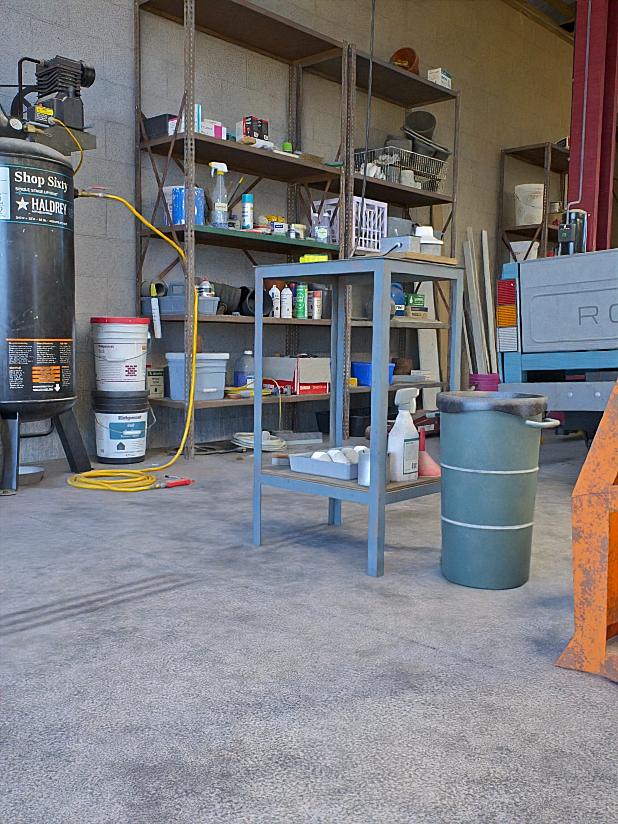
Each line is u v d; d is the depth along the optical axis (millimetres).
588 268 3347
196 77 4629
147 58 4377
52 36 3964
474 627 1801
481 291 7102
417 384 5654
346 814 1088
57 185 3332
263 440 4494
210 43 4686
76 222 4132
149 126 4265
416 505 3113
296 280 2547
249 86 4930
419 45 6170
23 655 1610
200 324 4782
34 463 3996
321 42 4810
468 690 1477
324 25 5379
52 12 3956
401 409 2279
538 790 1154
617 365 3308
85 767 1198
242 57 4872
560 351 3518
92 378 4268
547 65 7679
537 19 7478
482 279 7100
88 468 3742
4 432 3342
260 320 2413
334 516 2769
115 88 4244
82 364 4218
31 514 2866
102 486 3346
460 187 6732
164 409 4633
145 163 4415
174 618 1831
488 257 7109
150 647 1659
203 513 2919
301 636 1731
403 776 1185
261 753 1244
